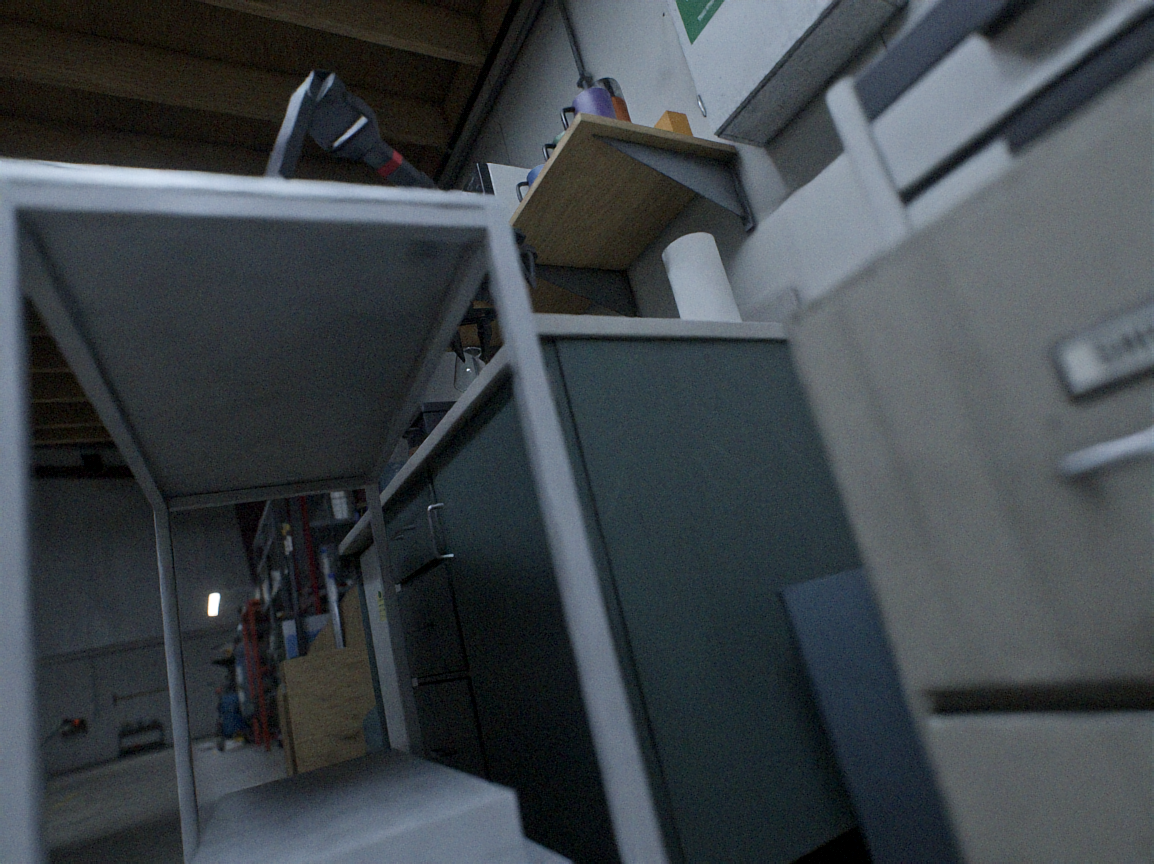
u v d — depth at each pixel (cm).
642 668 89.4
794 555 109.2
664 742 87.3
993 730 43.8
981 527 43.5
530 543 108.8
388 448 135.0
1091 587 38.4
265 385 101.0
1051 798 41.1
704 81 129.2
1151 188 34.7
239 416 109.6
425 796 75.2
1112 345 36.4
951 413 44.6
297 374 100.1
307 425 120.2
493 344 204.8
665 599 94.7
